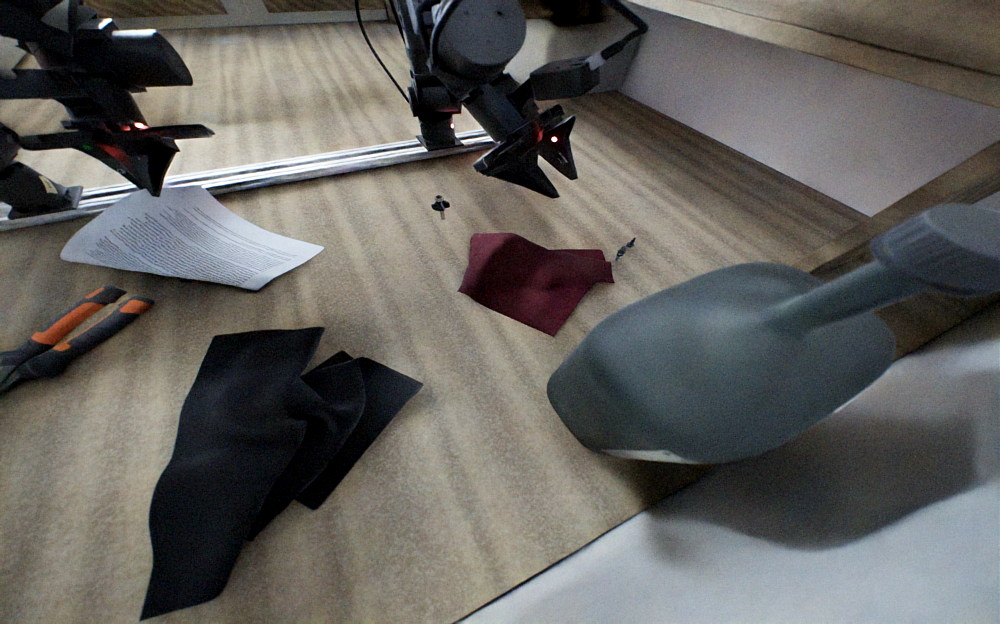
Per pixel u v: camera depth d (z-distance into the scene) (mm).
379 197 550
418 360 362
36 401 316
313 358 358
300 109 749
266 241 463
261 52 984
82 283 409
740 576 158
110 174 557
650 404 173
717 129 777
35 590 234
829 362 172
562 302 421
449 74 277
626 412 182
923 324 427
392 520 269
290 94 800
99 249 381
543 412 332
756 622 130
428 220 517
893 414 258
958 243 102
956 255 104
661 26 781
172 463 285
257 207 518
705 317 185
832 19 276
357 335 379
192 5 1058
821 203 598
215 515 257
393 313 401
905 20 245
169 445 297
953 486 155
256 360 338
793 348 165
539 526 271
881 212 305
